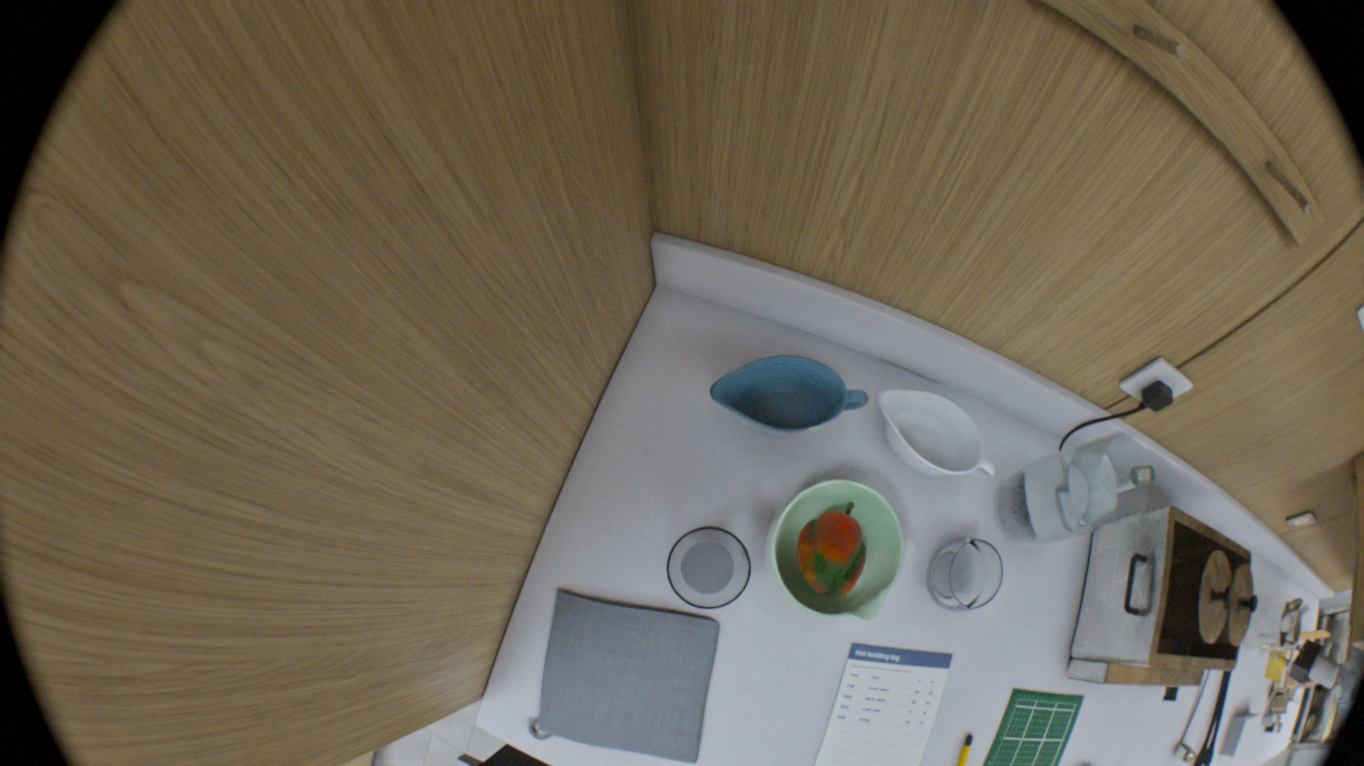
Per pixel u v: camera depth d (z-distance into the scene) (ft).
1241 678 1.097
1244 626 0.786
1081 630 1.420
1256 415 0.838
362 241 0.531
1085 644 1.349
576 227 1.185
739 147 1.239
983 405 1.875
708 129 1.208
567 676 1.513
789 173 1.270
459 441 1.002
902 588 1.634
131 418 0.209
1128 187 0.684
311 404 0.533
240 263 0.331
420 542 0.935
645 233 1.711
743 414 1.642
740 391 1.798
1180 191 0.563
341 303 0.537
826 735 1.444
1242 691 1.045
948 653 1.532
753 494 1.770
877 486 1.770
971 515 1.716
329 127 0.372
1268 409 0.757
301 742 0.522
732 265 1.739
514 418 1.244
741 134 1.187
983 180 0.968
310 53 0.271
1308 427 0.567
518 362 1.163
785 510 1.469
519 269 1.005
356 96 0.384
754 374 1.770
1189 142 0.435
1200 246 0.628
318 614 0.608
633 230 1.585
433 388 0.846
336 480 0.626
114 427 0.182
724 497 1.768
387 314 0.648
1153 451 1.451
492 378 1.064
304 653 0.564
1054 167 0.795
